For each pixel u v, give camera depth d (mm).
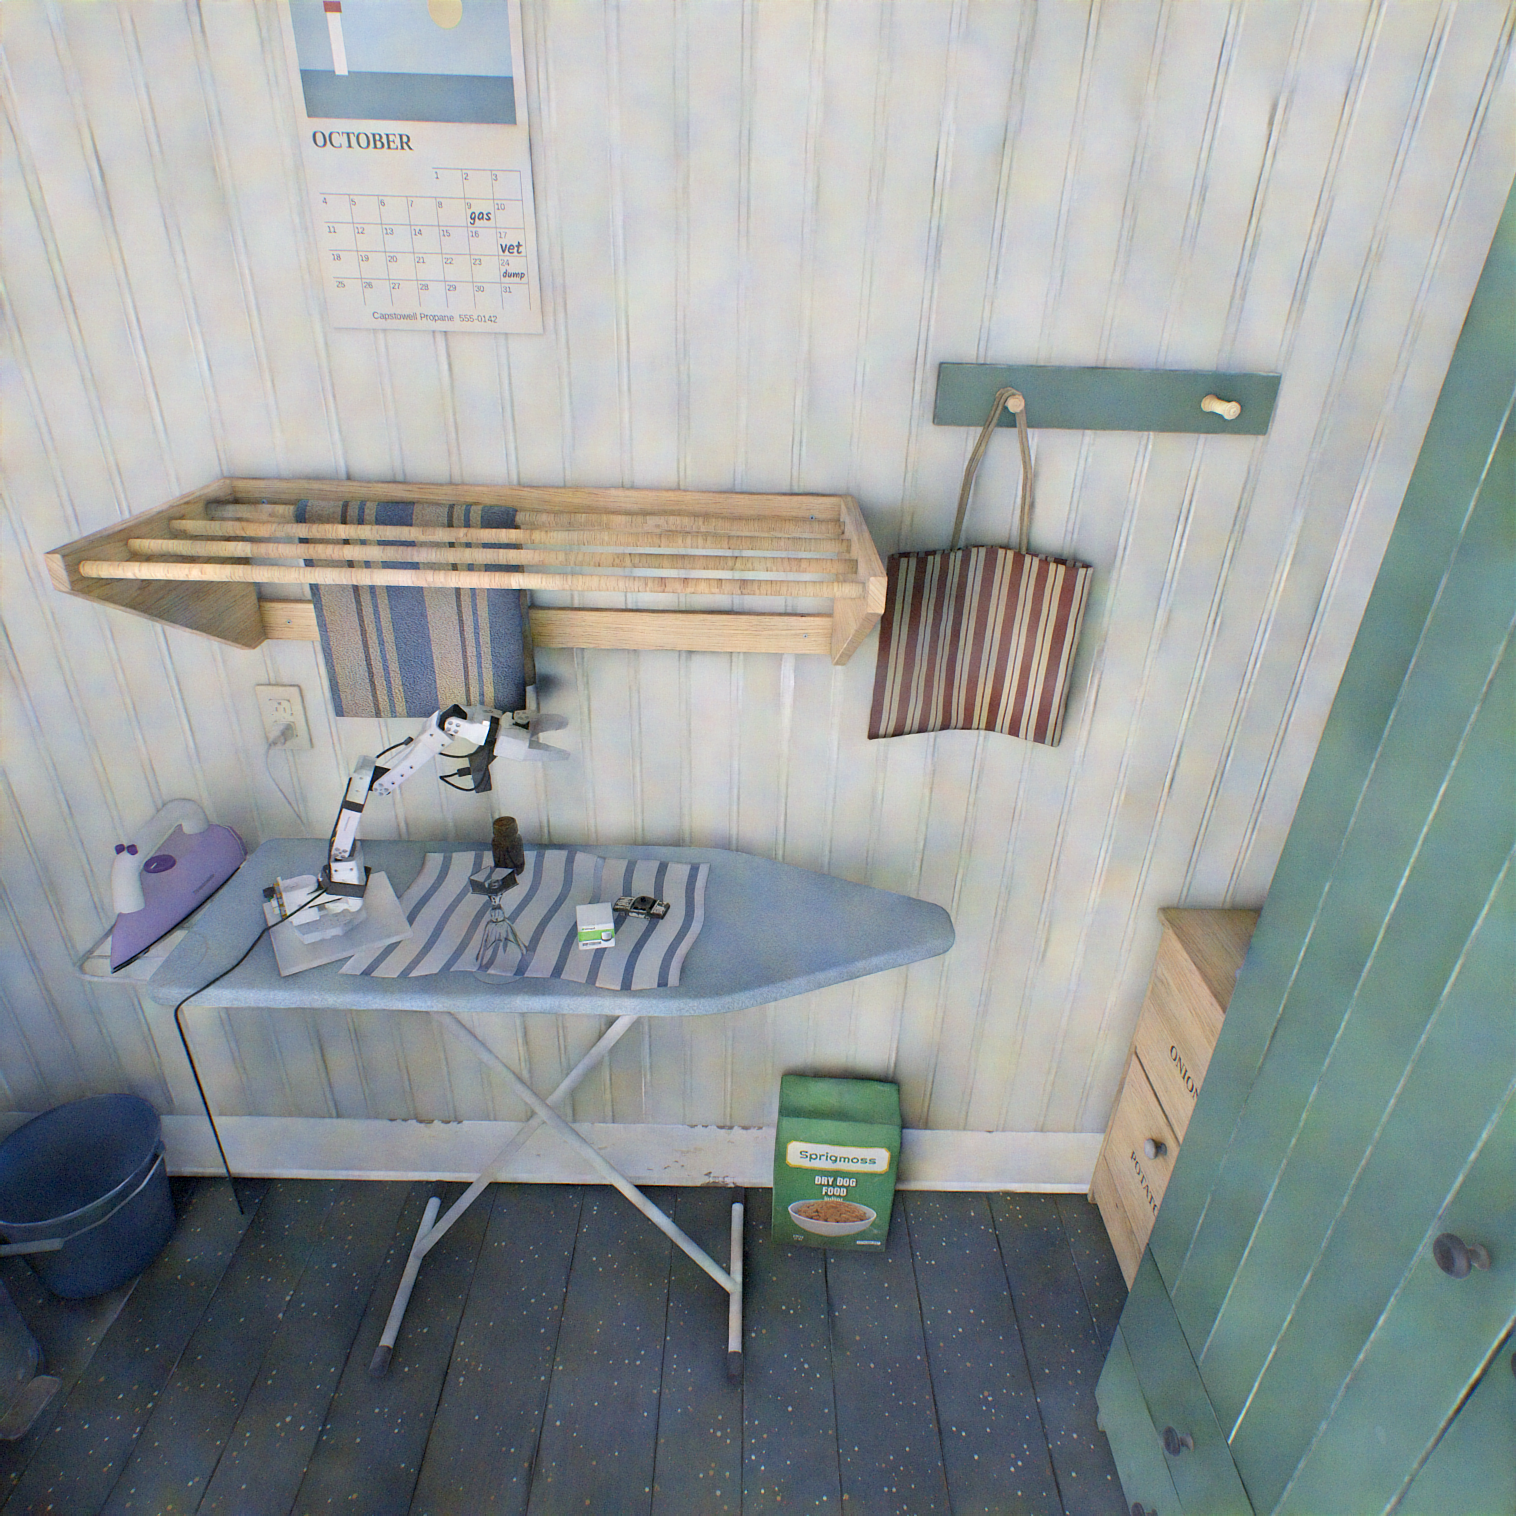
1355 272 1233
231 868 1503
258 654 1482
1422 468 875
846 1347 1737
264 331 1266
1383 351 1278
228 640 1341
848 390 1301
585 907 1370
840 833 1637
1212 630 1464
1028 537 1396
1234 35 1117
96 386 1298
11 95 1144
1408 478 1356
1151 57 1127
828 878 1525
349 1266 1847
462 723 1256
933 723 1479
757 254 1224
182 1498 1501
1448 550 840
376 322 1255
